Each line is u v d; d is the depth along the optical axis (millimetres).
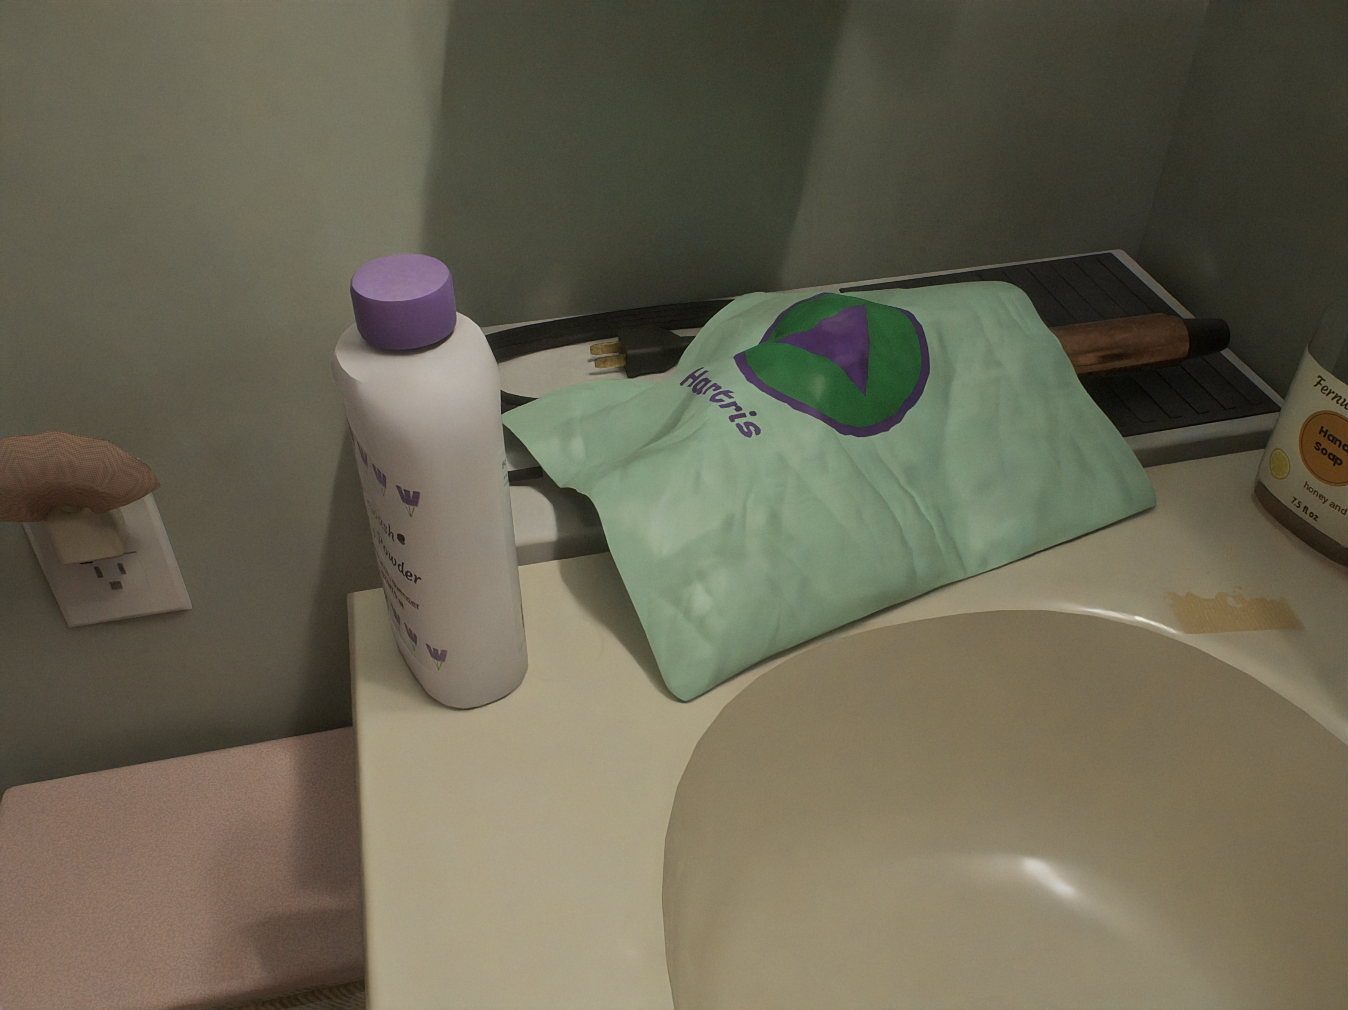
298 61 561
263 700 811
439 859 405
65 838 740
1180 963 513
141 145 568
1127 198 717
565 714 453
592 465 531
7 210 573
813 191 666
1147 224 732
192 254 607
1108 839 542
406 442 374
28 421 643
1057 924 531
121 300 613
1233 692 481
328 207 608
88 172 570
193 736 817
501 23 571
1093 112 676
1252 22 619
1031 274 700
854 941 524
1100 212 719
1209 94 660
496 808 421
